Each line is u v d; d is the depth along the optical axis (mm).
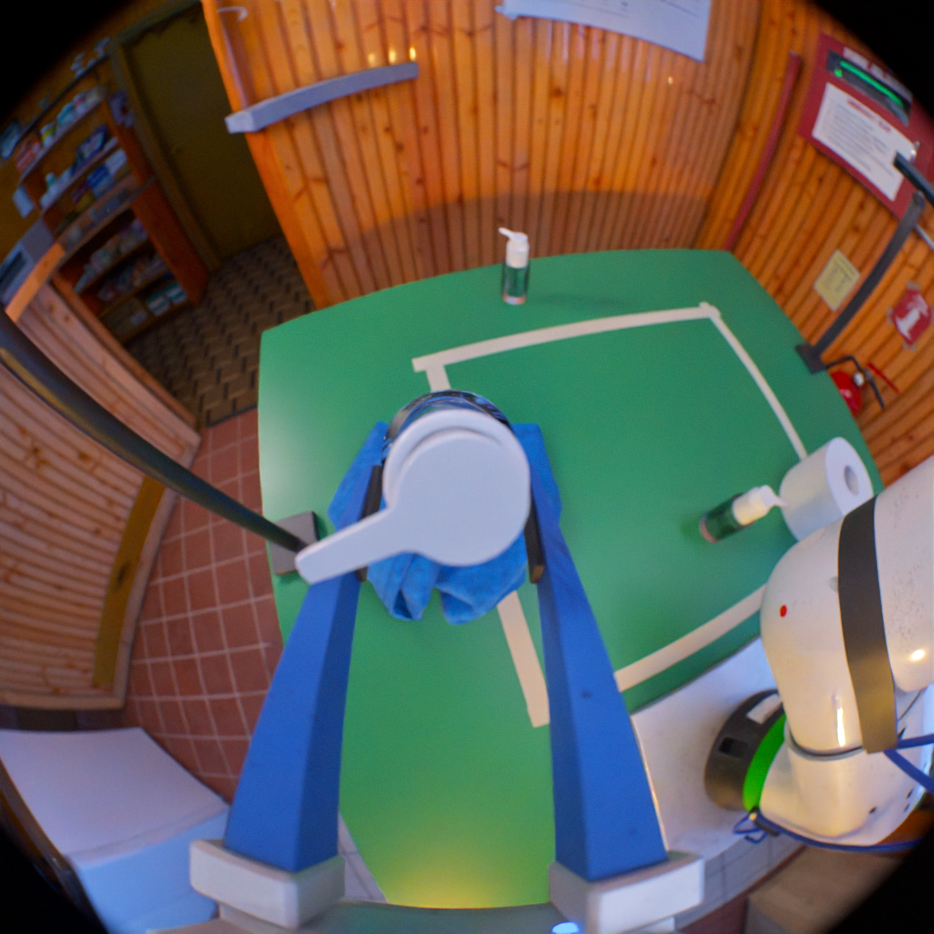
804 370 452
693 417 418
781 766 153
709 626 320
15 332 57
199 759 824
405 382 451
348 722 302
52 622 593
